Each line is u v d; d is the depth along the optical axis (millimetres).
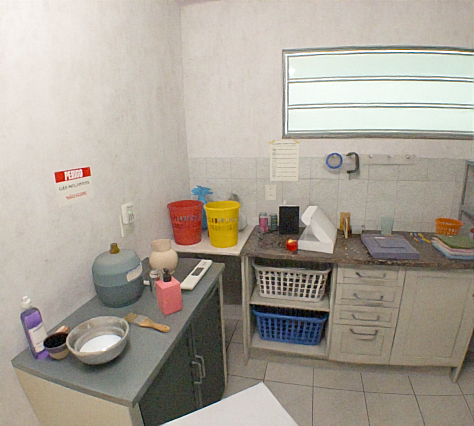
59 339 901
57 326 1033
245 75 2001
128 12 1398
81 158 1169
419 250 1655
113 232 1396
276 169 2109
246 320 1904
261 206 2207
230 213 1745
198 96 2112
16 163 873
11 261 863
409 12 1662
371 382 1764
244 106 2055
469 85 1730
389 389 1692
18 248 889
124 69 1415
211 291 1439
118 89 1381
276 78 1959
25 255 917
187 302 1213
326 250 1671
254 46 1938
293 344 1948
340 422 1497
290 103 2034
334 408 1594
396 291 1603
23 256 909
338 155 1924
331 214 2100
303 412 1582
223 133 2138
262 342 1979
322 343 1944
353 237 1916
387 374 1815
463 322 1552
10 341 841
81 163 1171
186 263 1523
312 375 1864
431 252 1617
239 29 1930
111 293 1133
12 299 861
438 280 1539
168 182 1946
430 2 1613
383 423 1458
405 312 1620
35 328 832
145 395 826
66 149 1086
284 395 1713
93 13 1154
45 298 998
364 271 1626
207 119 2140
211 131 2155
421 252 1625
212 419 718
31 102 911
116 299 1144
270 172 2125
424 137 1823
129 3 1396
